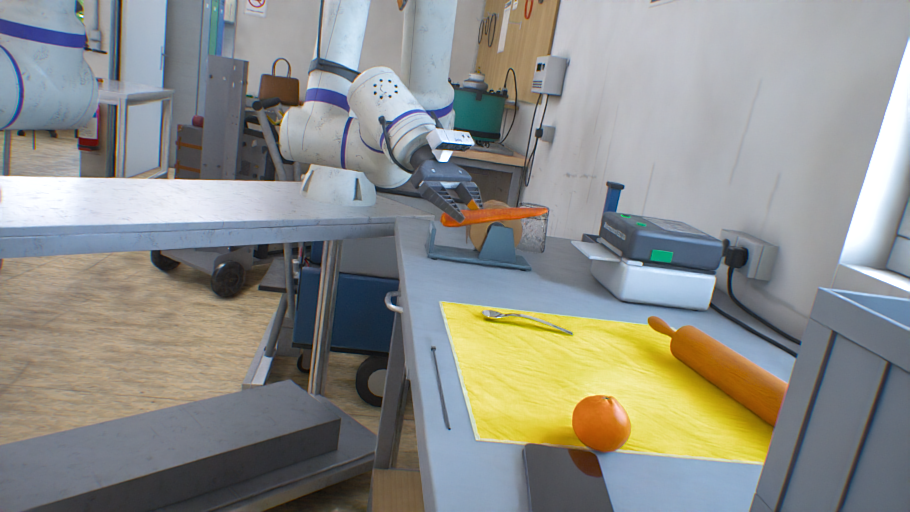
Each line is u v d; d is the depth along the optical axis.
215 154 3.452
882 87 1.073
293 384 2.000
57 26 1.225
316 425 1.795
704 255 1.207
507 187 3.773
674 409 0.798
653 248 1.192
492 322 0.996
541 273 1.335
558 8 3.132
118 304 3.015
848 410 0.494
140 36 5.539
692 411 0.801
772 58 1.384
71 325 2.725
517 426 0.692
